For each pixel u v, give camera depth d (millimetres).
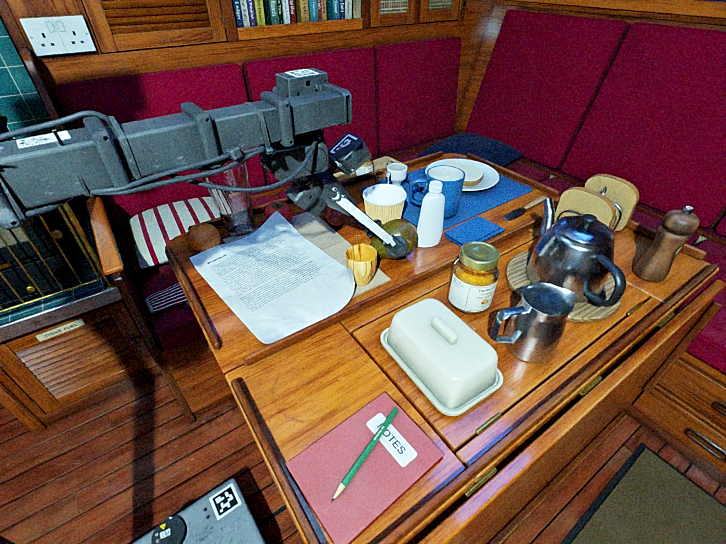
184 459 1170
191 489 1104
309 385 520
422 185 978
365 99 1674
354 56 1562
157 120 344
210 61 1332
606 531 1014
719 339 975
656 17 1406
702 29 1278
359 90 1635
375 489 408
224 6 1271
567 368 542
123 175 321
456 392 469
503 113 1872
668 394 1133
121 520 1043
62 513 1056
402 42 1694
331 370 539
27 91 1172
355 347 571
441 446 455
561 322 504
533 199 925
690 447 1151
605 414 702
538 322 507
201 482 1119
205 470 1145
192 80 1279
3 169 277
